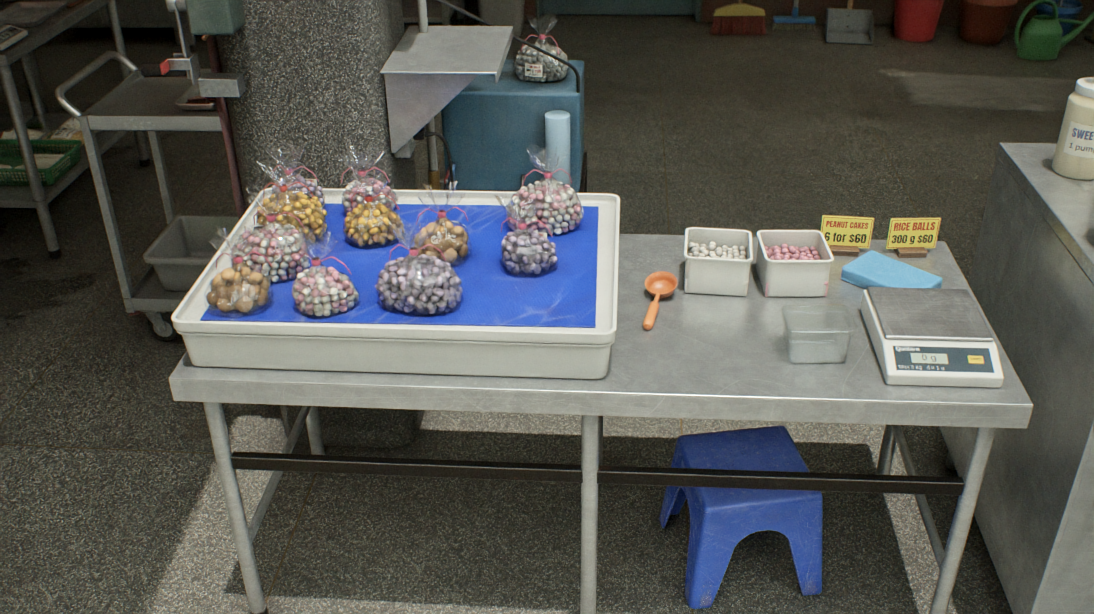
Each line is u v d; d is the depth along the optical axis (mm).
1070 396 1844
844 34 5774
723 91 5004
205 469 2655
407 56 2294
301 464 1990
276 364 1870
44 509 2530
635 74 5231
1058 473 1884
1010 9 5510
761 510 2147
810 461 2652
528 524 2470
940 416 1785
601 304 1890
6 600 2275
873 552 2373
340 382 1845
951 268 2168
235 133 2318
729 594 2272
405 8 5673
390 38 2310
